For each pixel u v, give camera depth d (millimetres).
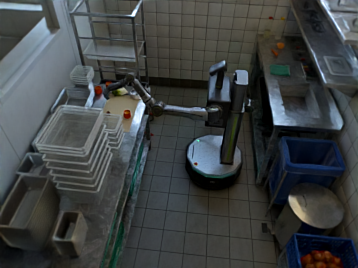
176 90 4191
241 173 3161
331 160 2381
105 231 1776
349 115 2297
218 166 2896
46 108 2385
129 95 2719
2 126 1865
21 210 1616
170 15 3509
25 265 1629
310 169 2230
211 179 2853
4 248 1675
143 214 2801
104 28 3592
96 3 3265
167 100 4028
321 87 2761
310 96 2766
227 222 2754
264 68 2979
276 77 2868
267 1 3279
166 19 3548
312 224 2099
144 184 3045
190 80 4134
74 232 1492
